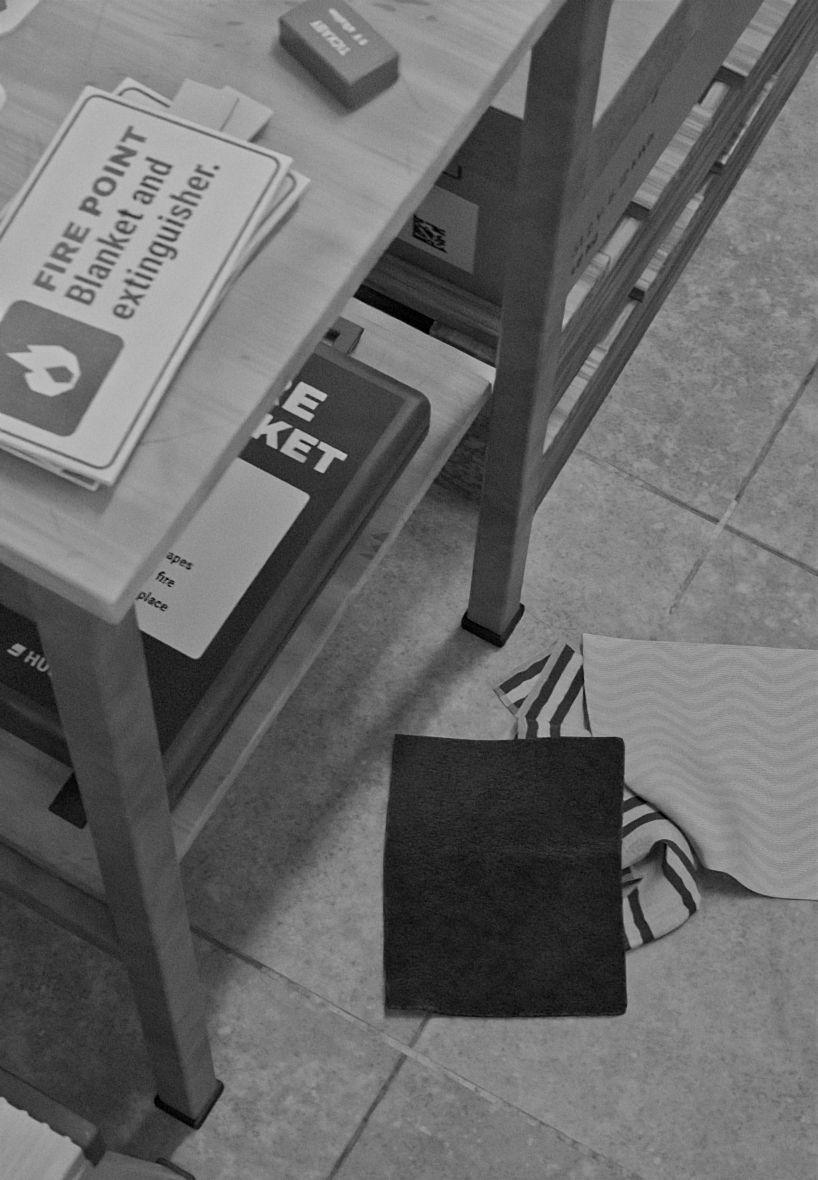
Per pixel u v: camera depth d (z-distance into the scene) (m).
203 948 1.566
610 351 1.689
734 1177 1.508
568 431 1.685
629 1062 1.540
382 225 0.882
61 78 0.908
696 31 1.469
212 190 0.867
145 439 0.838
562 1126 1.520
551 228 1.231
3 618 1.273
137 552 0.818
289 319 0.862
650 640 1.678
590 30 1.092
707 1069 1.540
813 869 1.602
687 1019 1.554
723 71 1.642
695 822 1.579
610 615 1.685
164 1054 1.386
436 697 1.652
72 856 1.259
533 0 0.932
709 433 1.754
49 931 1.568
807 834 1.614
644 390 1.769
